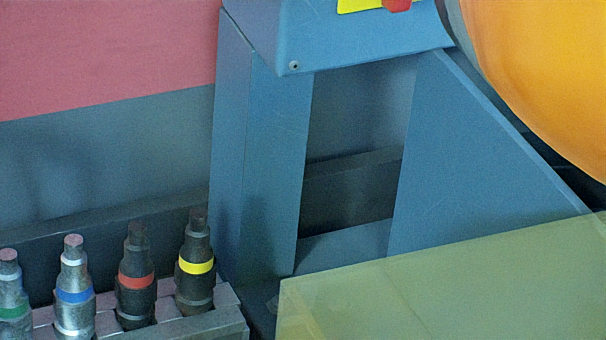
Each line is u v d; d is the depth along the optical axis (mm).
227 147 1080
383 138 1235
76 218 1118
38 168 1097
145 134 1121
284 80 1024
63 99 1069
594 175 325
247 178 1066
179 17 1069
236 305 1032
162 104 1111
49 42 1034
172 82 1102
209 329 1010
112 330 1001
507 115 1284
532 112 307
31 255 1105
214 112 1091
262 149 1055
